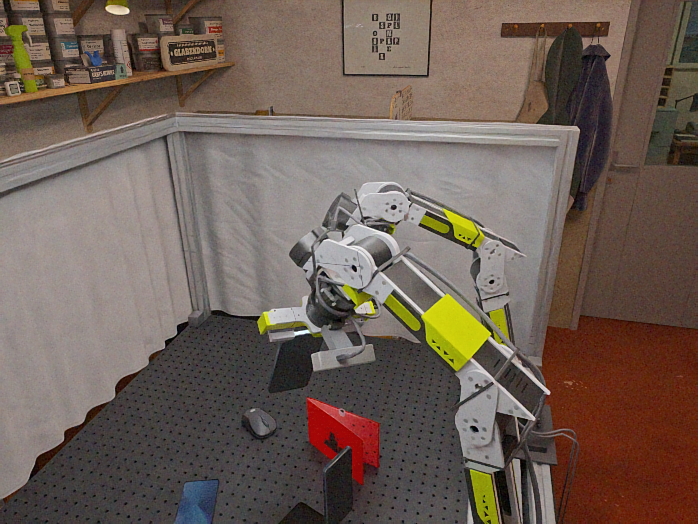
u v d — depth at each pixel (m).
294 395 1.361
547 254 1.319
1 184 0.941
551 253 1.324
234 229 1.612
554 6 2.643
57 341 1.177
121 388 1.690
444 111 2.993
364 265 0.651
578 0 2.605
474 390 0.615
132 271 1.417
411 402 1.330
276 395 1.362
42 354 1.162
